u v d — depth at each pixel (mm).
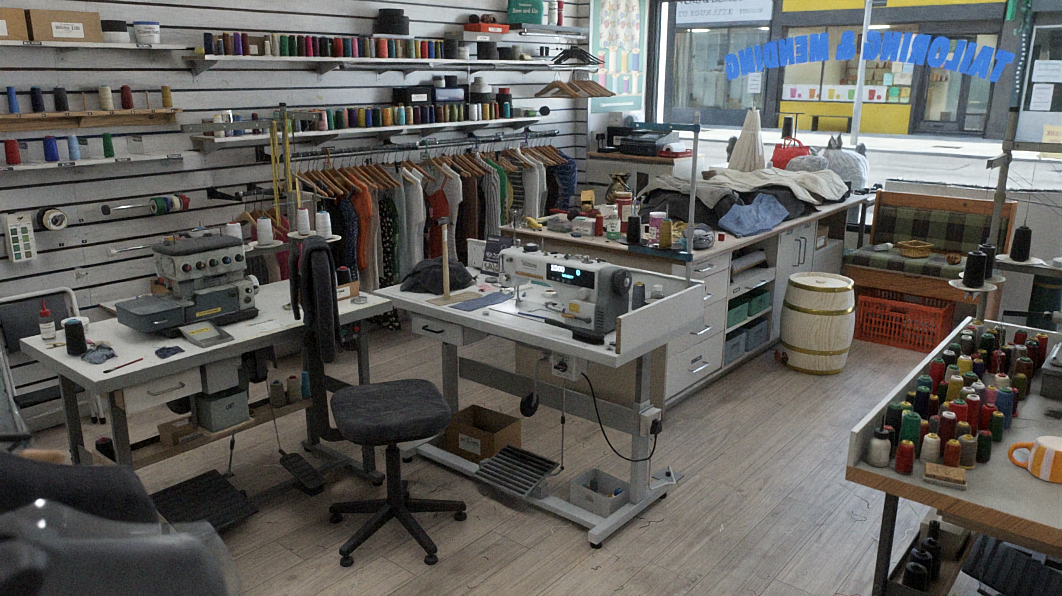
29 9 3256
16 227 3448
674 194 4347
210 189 4185
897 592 2003
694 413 3953
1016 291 5233
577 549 2828
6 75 3395
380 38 4622
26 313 3586
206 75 4066
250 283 2823
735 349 4412
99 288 3841
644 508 3094
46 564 480
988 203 4964
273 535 2907
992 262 2561
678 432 3745
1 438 1047
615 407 3060
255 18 4216
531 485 3047
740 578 2669
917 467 1917
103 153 3749
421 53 4882
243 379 2906
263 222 3180
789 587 2624
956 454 1874
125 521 936
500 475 3135
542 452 3545
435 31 5189
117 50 3718
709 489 3236
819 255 5158
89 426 3789
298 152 4242
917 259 4902
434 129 5164
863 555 2798
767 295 4635
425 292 3243
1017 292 5234
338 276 3092
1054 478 1842
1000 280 2570
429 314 3074
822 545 2856
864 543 2869
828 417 3912
